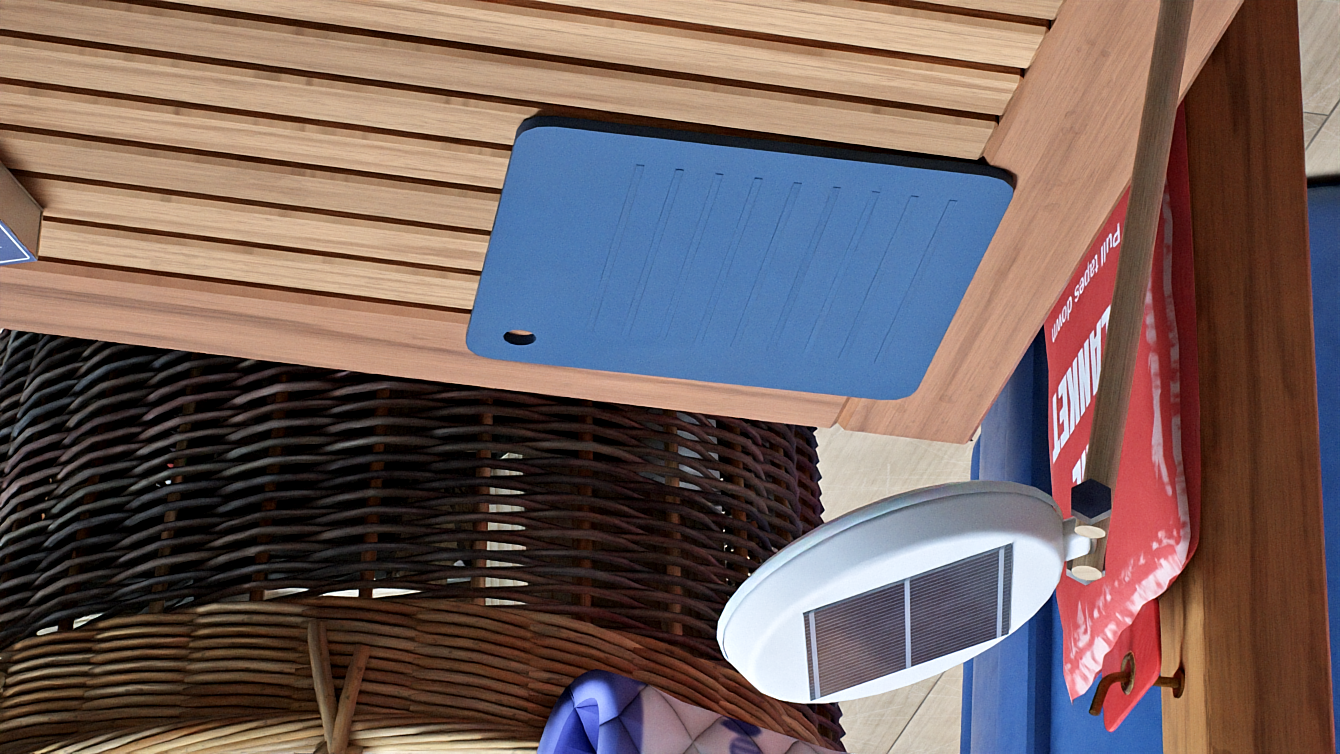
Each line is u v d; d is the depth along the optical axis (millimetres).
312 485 1767
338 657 1705
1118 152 1318
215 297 1434
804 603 960
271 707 1699
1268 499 1512
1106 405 997
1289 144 1592
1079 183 1338
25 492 1842
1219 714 1463
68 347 1894
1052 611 2174
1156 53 1042
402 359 1474
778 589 962
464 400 1909
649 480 1811
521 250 1385
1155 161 1027
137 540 1778
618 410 1822
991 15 1251
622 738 1629
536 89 1295
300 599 1727
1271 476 1517
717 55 1272
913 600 978
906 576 966
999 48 1262
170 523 1770
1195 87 1596
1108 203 1350
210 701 1705
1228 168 1581
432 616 1720
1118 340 1005
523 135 1312
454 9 1252
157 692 1719
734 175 1331
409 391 1902
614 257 1386
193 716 1705
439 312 1444
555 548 1765
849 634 984
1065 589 1560
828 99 1298
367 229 1385
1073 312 1581
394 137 1329
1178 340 1481
